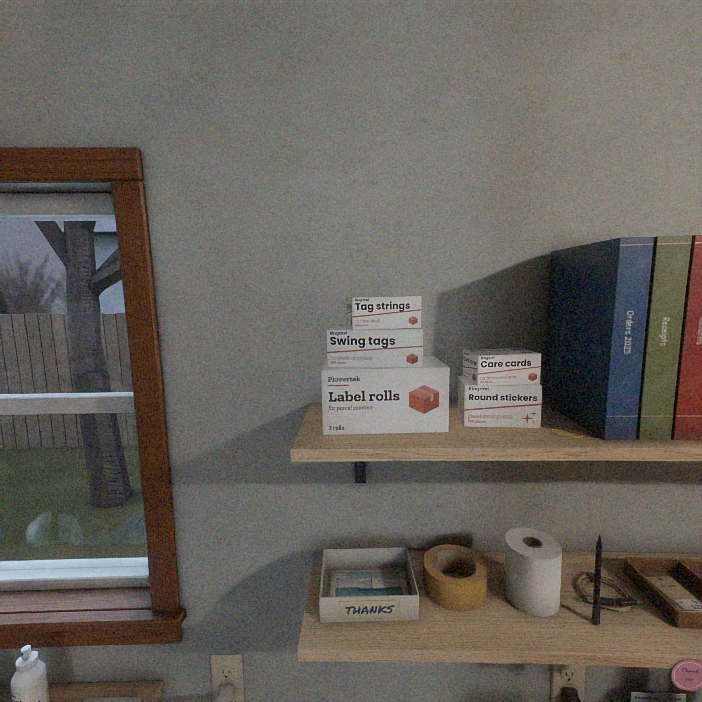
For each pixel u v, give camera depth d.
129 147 0.748
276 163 0.758
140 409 0.816
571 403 0.694
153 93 0.745
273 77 0.737
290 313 0.798
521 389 0.652
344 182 0.761
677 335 0.581
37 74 0.745
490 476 0.839
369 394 0.633
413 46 0.726
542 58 0.726
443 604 0.709
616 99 0.733
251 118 0.748
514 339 0.797
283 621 0.895
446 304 0.790
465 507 0.850
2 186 0.799
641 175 0.750
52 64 0.742
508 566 0.717
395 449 0.584
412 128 0.745
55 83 0.746
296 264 0.784
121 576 0.961
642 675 0.897
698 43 0.719
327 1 0.719
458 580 0.706
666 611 0.689
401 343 0.625
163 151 0.759
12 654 0.916
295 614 0.893
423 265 0.780
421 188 0.760
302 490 0.851
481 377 0.649
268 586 0.884
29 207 0.841
